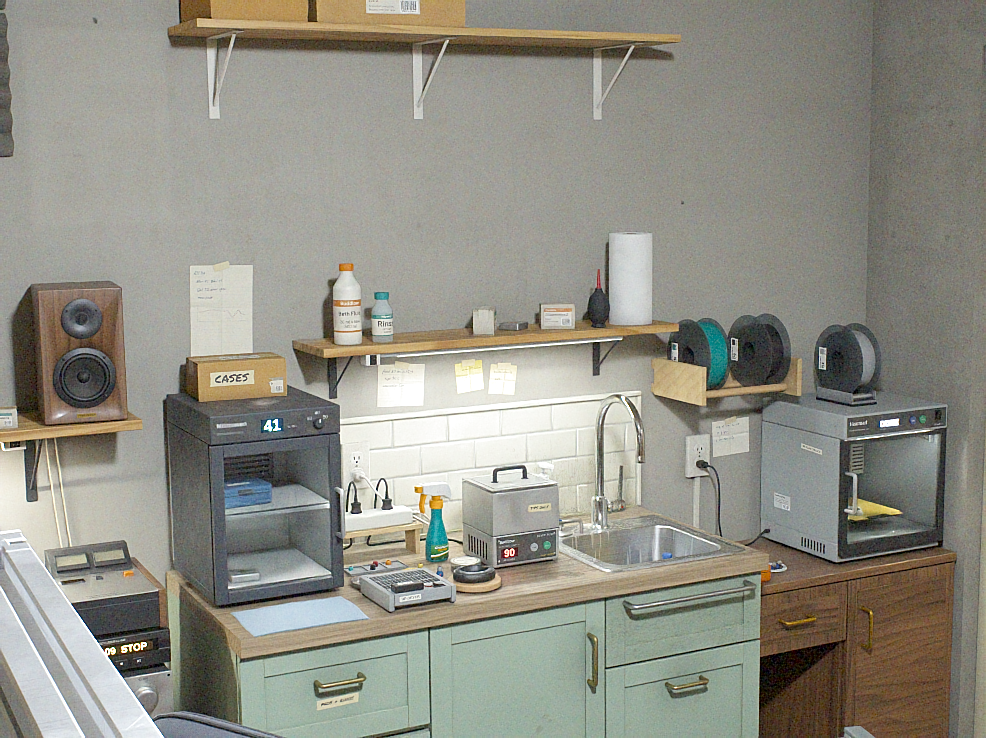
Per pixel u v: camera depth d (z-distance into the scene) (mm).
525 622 3231
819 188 4163
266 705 2978
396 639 3090
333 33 3261
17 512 3251
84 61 3199
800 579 3777
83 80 3202
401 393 3643
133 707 541
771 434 4092
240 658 2935
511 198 3718
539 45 3670
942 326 4026
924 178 4045
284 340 3487
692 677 3468
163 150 3301
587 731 3343
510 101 3683
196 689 3246
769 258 4113
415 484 3687
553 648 3279
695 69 3923
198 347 3392
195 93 3318
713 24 3932
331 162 3486
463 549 3514
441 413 3686
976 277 3912
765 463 4127
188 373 3304
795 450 4003
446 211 3640
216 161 3359
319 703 3031
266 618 3045
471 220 3674
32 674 577
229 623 3019
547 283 3796
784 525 4071
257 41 3369
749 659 3534
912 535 3975
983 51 3825
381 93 3523
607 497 3956
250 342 3447
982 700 4074
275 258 3452
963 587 4031
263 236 3432
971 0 3844
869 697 3937
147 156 3286
